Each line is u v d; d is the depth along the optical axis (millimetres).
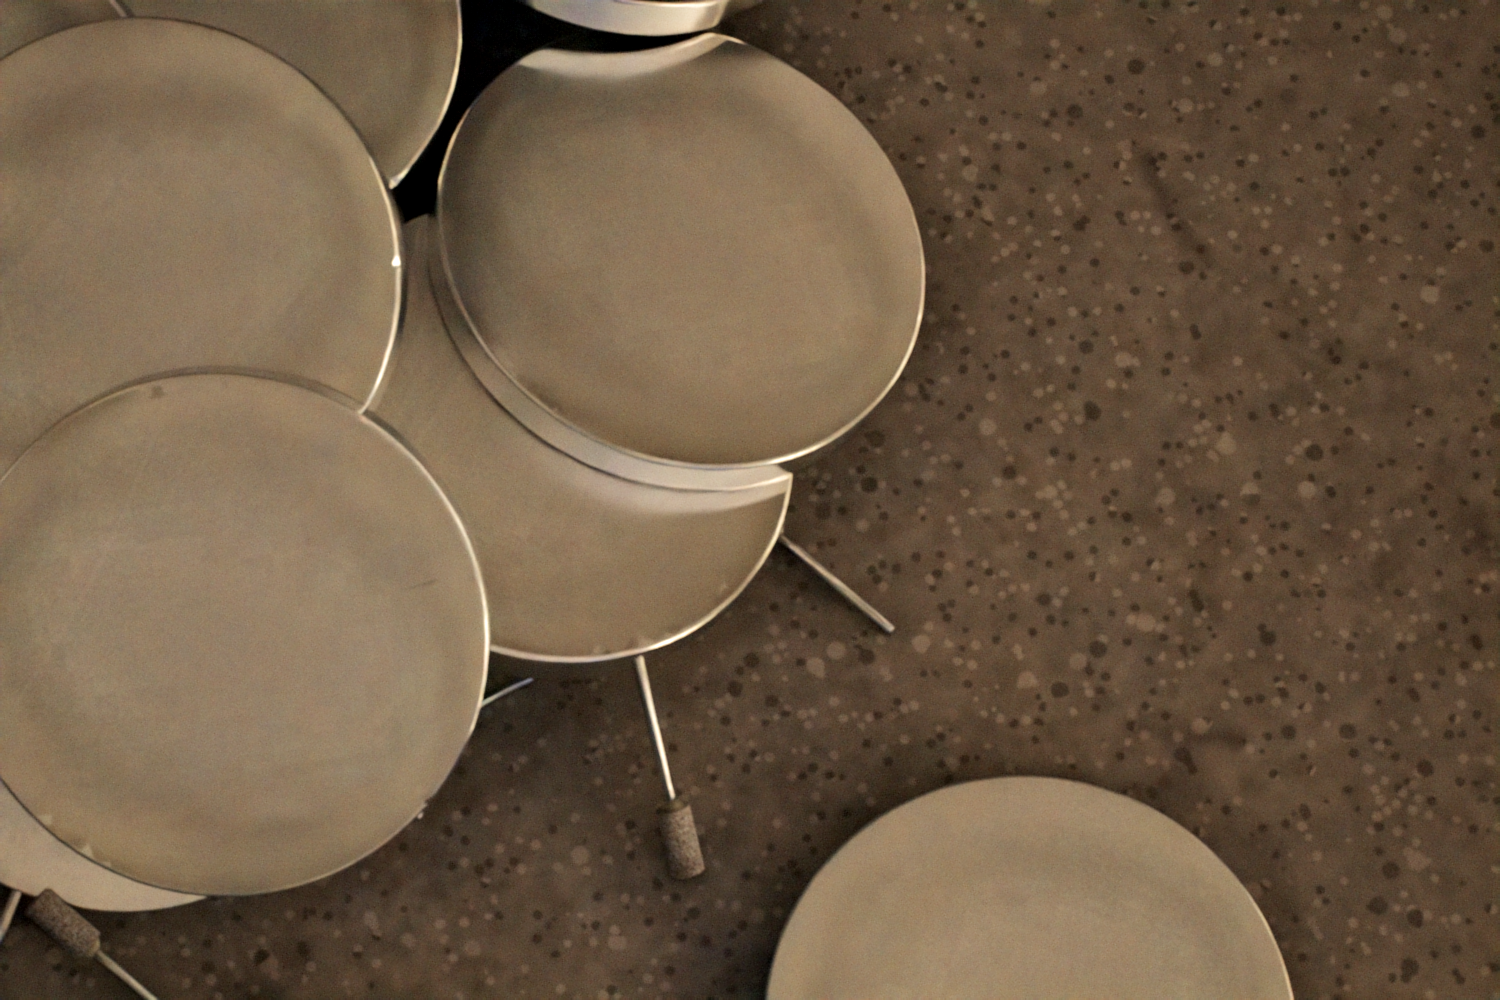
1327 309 805
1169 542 788
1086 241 810
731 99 799
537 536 758
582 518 762
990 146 817
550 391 760
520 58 824
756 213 789
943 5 828
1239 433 796
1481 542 788
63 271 747
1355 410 797
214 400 728
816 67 823
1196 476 793
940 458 794
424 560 733
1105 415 797
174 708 739
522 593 752
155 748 740
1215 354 801
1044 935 749
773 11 828
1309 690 778
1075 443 795
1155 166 815
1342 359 801
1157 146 817
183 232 744
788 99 802
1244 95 821
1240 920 750
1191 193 813
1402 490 791
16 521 733
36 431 747
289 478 731
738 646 781
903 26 826
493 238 771
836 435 772
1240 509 790
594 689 778
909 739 775
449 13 784
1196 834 768
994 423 797
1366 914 762
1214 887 752
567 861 767
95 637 737
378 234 739
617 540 762
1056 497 791
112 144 745
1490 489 791
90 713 740
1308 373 800
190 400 729
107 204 746
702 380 769
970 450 795
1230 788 771
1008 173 815
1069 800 758
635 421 762
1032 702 777
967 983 746
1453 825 768
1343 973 759
